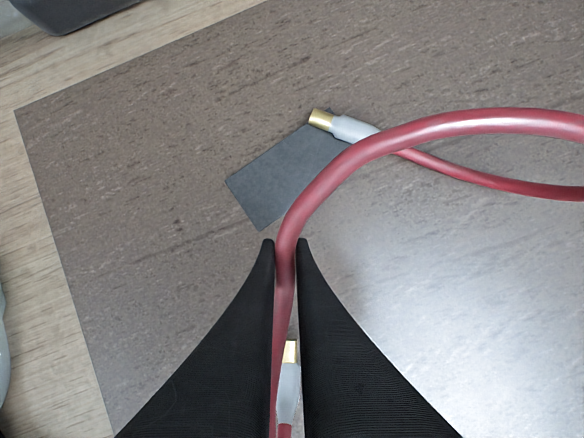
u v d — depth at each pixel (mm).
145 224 181
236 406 53
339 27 180
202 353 63
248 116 181
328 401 54
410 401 54
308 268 91
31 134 191
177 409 52
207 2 189
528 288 162
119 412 175
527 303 161
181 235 179
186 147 182
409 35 176
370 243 170
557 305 160
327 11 181
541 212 164
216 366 60
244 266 175
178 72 186
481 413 159
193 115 183
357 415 51
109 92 189
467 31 173
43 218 188
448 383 162
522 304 161
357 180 173
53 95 192
